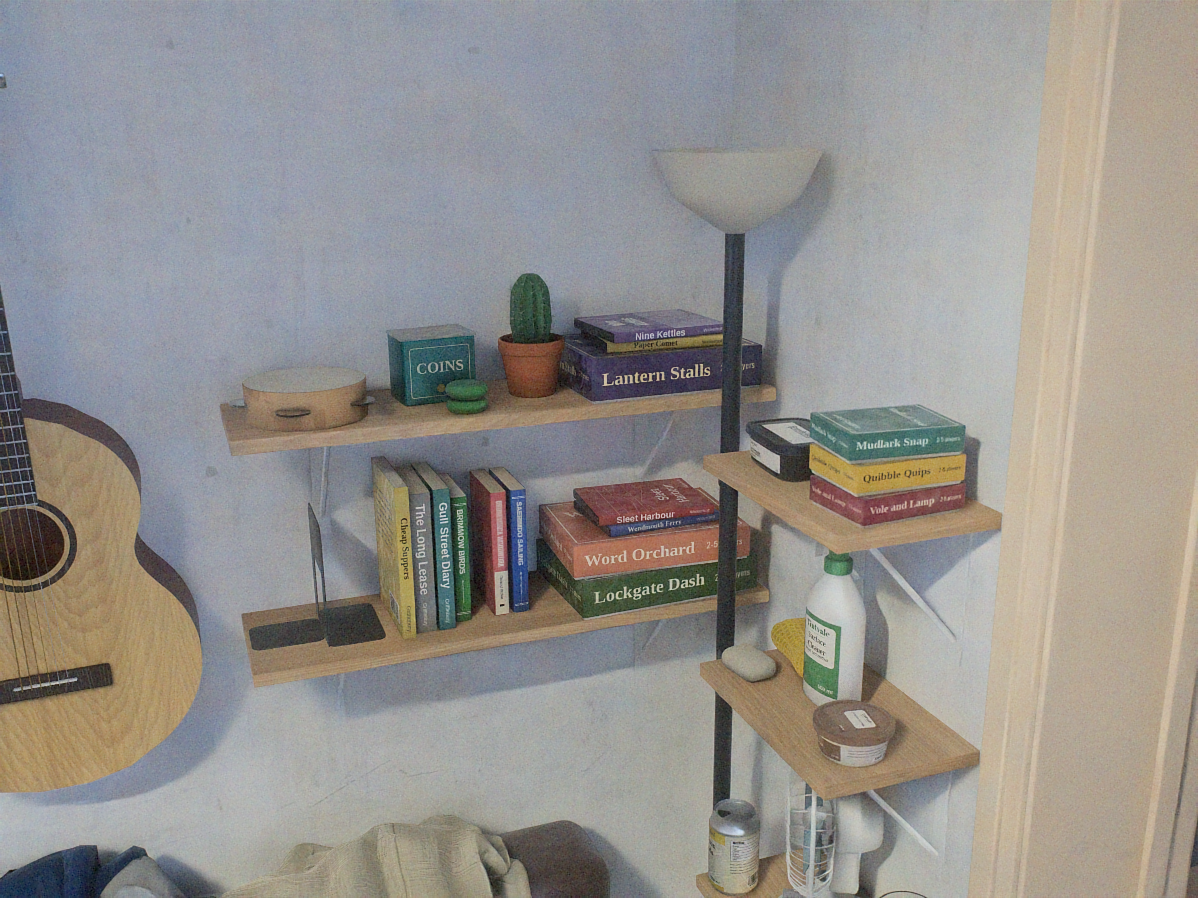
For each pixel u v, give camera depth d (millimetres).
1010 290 1174
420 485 1536
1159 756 1270
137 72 1402
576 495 1698
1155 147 1060
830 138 1454
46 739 1472
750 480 1332
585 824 1920
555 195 1625
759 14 1586
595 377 1506
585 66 1593
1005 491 1214
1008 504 1184
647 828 1967
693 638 1900
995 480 1227
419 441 1648
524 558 1598
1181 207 1089
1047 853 1255
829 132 1455
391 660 1502
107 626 1459
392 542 1529
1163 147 1063
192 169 1452
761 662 1448
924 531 1189
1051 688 1192
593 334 1579
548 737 1851
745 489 1332
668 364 1540
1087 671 1204
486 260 1614
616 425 1751
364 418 1456
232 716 1655
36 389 1454
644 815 1958
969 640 1297
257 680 1445
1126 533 1173
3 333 1319
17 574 1495
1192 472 1183
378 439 1420
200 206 1466
